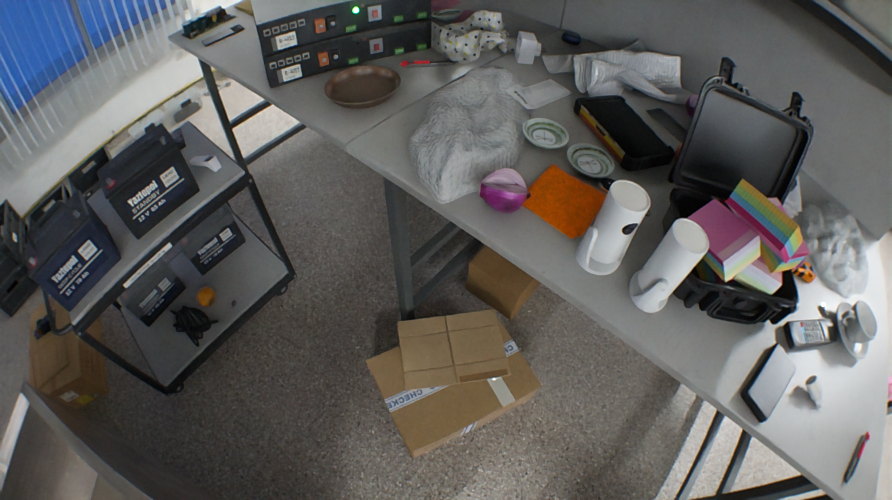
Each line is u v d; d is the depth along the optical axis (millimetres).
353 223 1906
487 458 1295
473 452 1308
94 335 1376
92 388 1206
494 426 1367
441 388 1285
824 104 655
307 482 1210
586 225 634
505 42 924
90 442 669
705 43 843
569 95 885
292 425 1334
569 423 1369
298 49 831
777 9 611
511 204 608
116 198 823
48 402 692
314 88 876
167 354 1307
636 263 599
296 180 2077
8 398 1119
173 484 834
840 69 557
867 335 427
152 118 2503
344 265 1764
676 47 919
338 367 1484
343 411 1382
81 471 840
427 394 1272
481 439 1338
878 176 599
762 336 516
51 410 648
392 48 945
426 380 1292
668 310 549
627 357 1526
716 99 520
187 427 1273
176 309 1429
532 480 1243
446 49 927
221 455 1229
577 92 897
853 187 690
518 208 625
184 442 1234
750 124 523
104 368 1348
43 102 1624
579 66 848
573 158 727
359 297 1671
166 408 1306
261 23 736
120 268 894
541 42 1067
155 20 2092
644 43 986
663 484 1196
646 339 521
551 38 1093
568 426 1362
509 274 1511
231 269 1559
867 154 604
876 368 447
